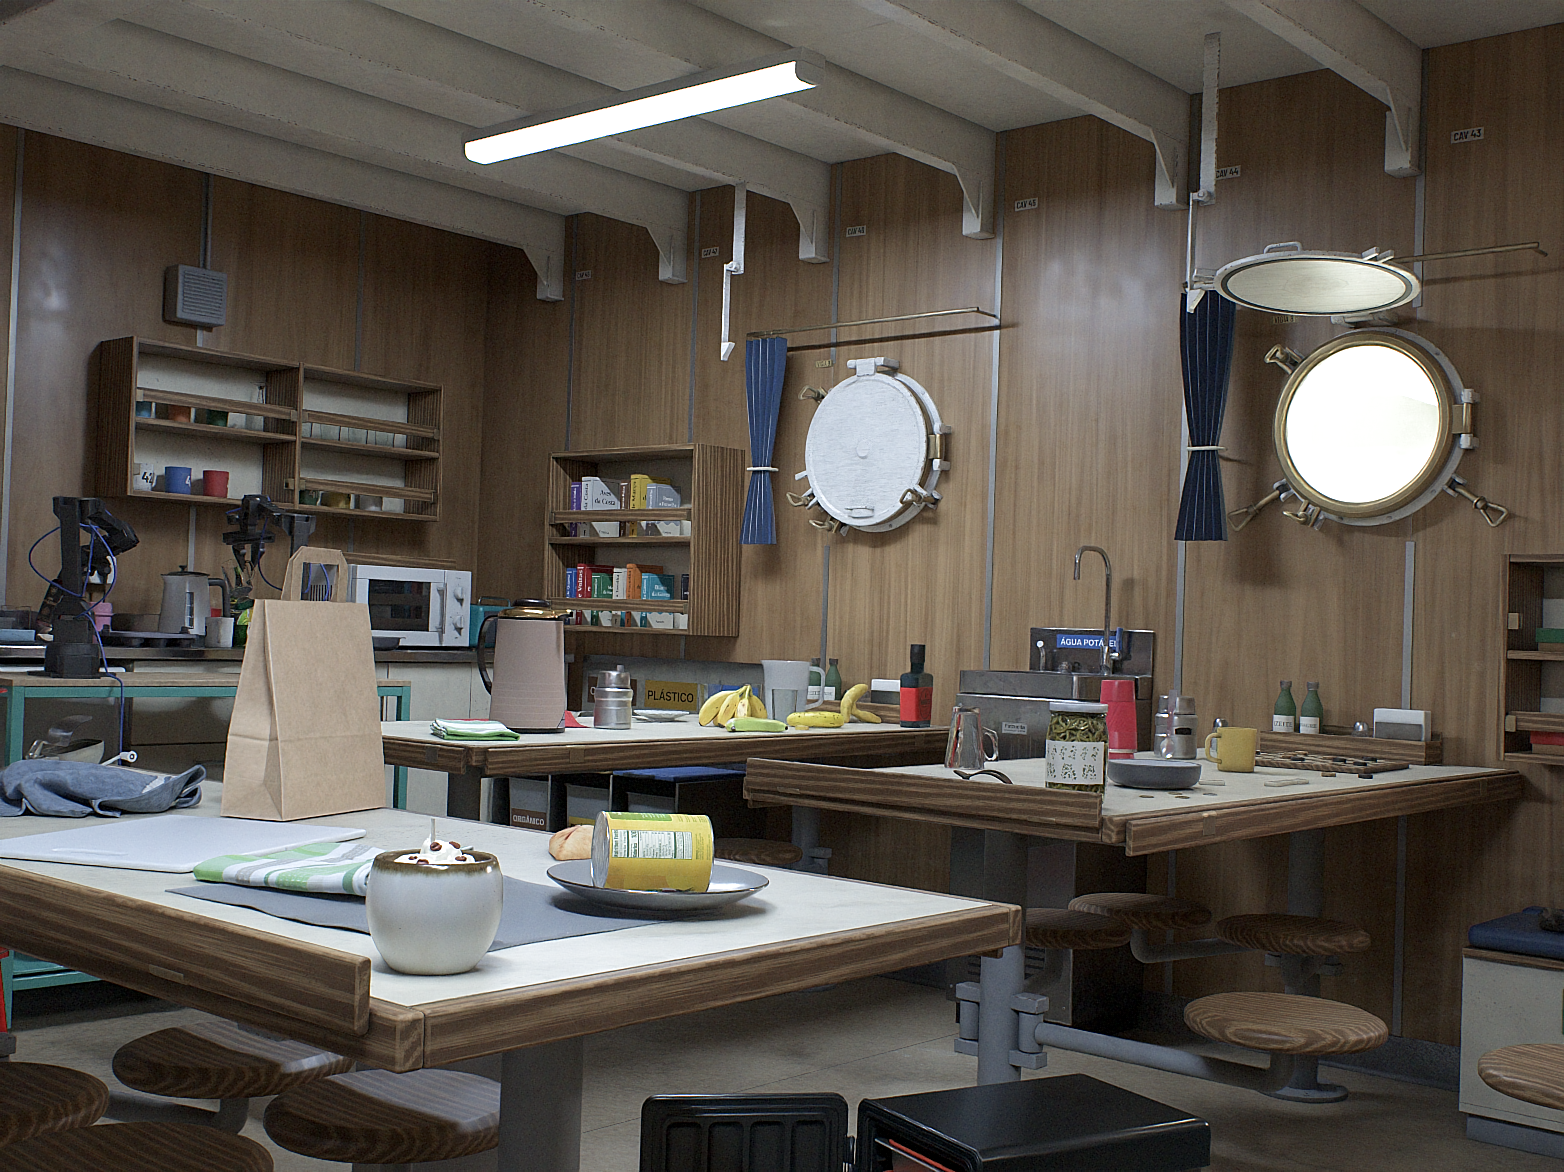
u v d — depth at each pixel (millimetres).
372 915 1285
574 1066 1597
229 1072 2132
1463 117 4069
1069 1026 4301
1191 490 4364
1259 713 4353
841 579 5258
